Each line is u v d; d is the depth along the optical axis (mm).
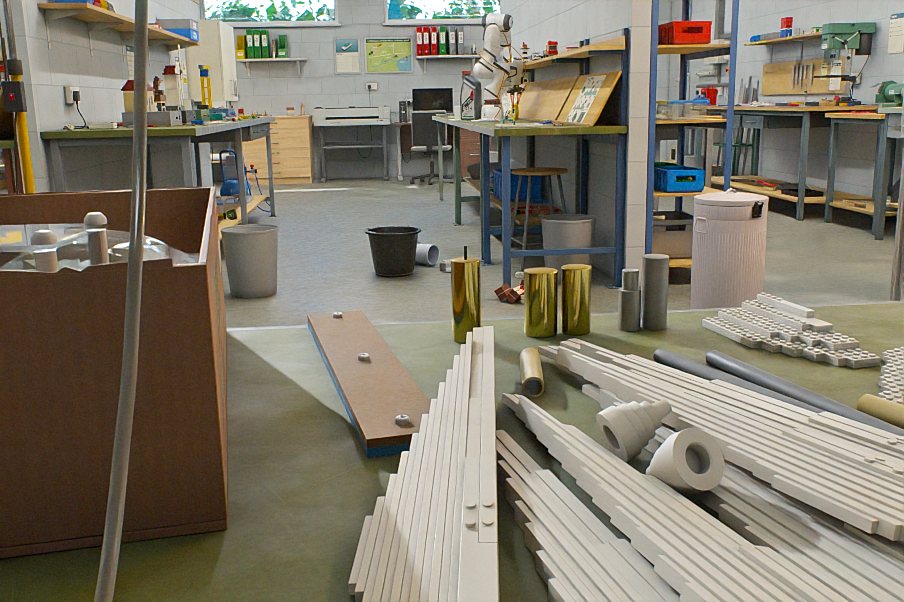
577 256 4807
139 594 383
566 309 783
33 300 394
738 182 8690
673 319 834
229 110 6912
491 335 678
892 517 384
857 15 7434
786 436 481
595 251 4715
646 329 800
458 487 435
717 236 3824
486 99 6066
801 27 8402
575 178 5604
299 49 11670
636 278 787
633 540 383
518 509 436
